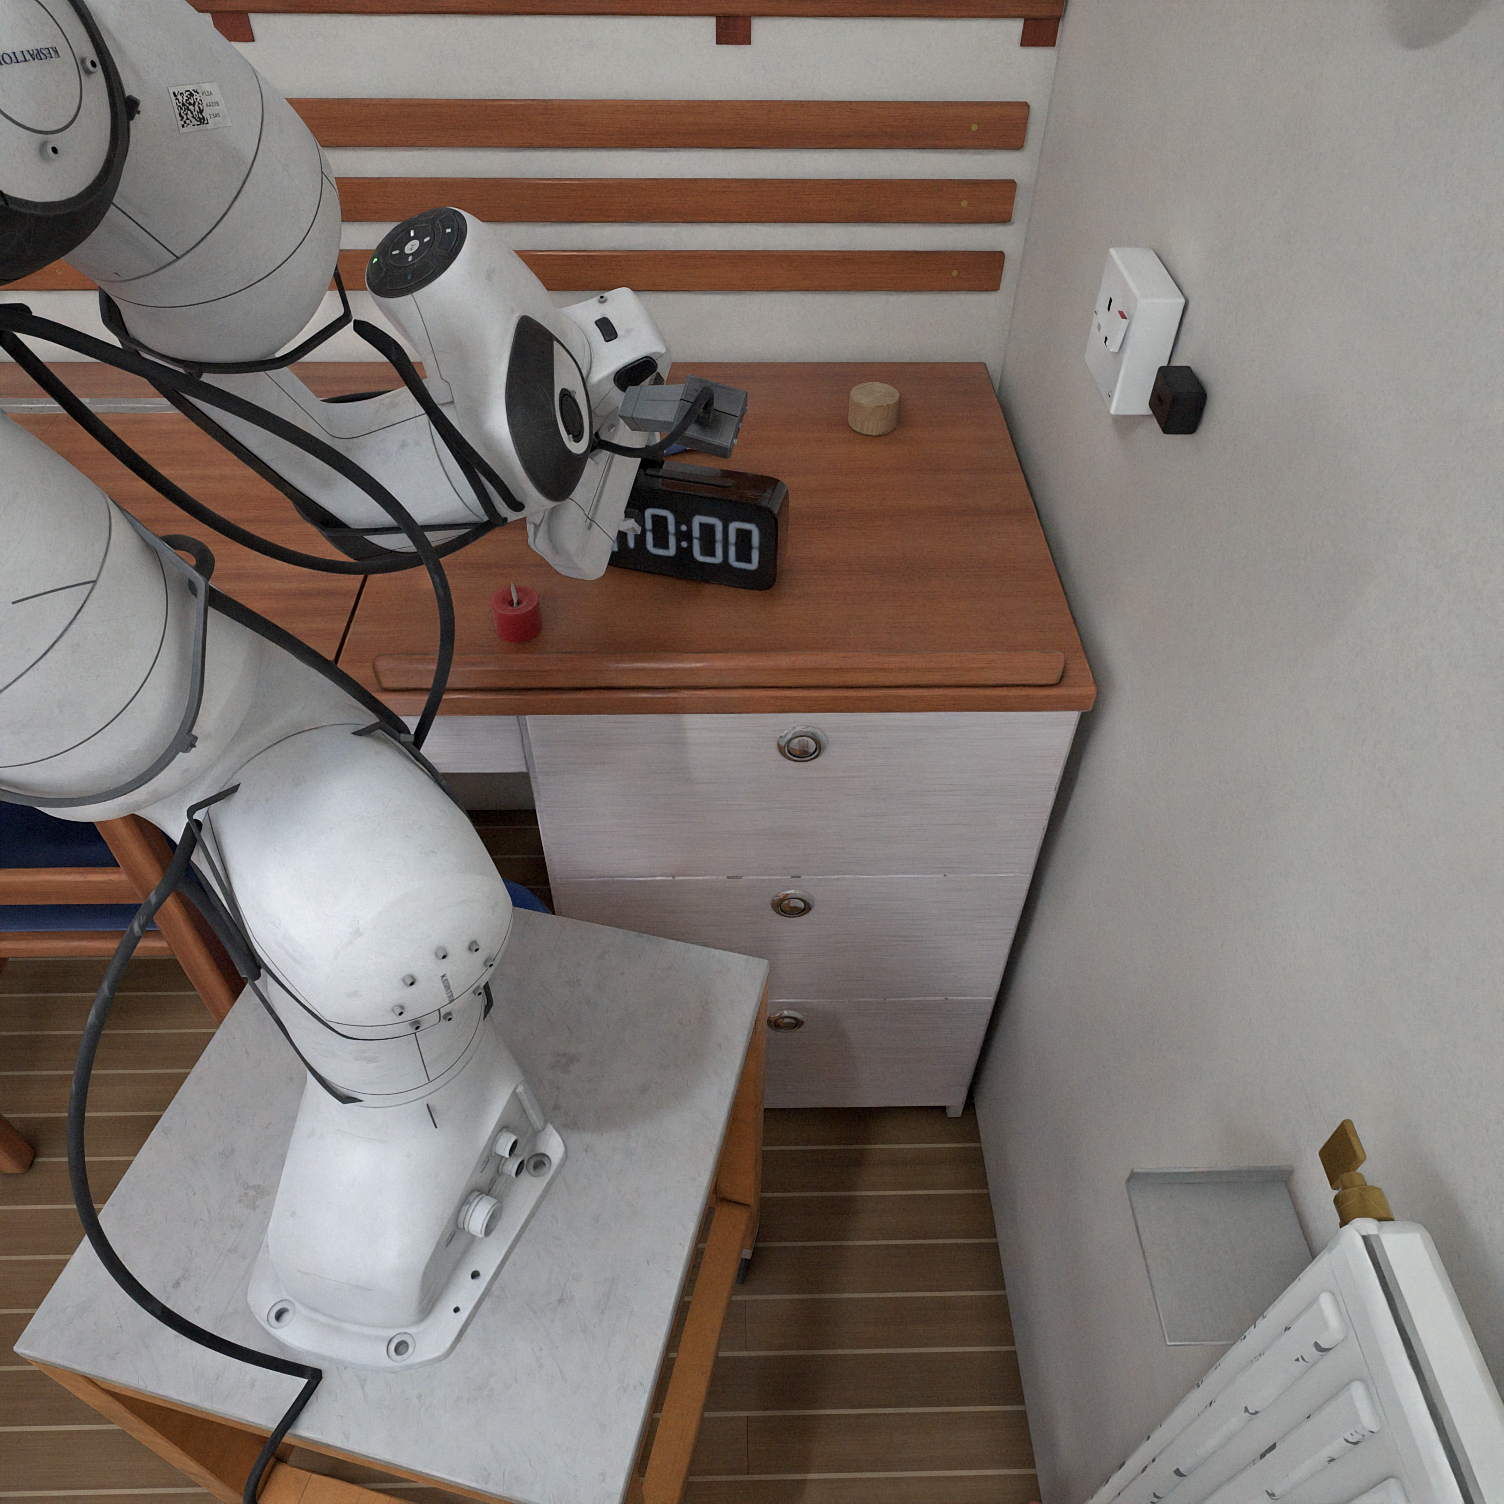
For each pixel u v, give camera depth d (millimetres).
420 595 966
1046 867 1117
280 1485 977
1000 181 1130
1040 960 1141
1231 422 702
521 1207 755
